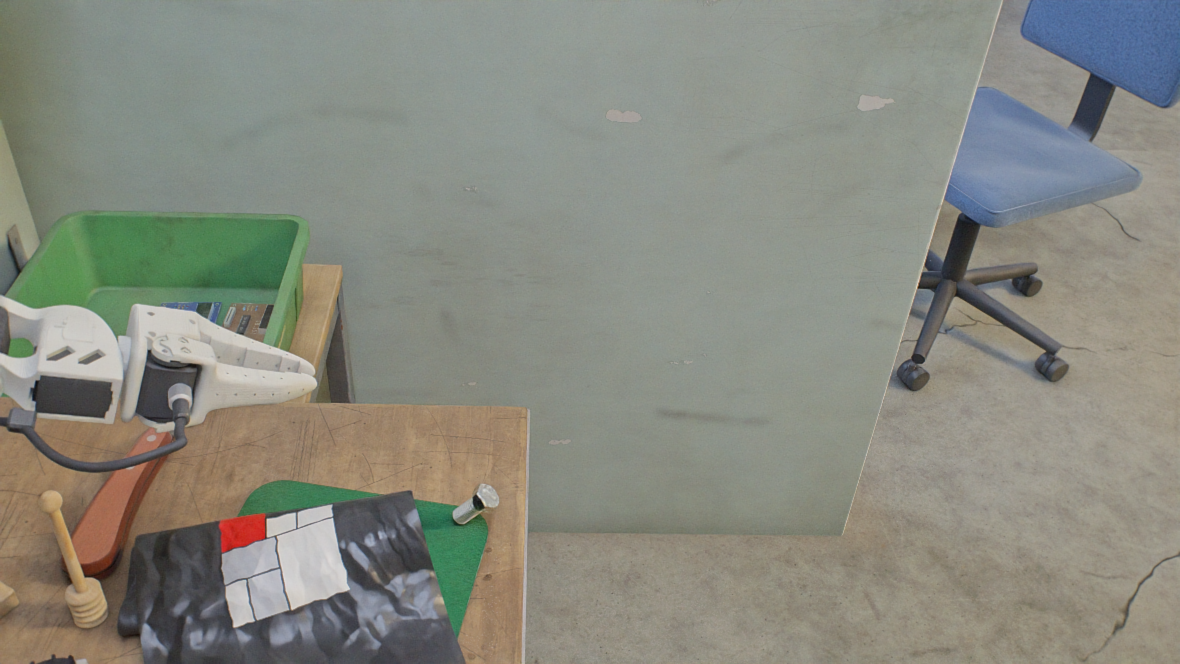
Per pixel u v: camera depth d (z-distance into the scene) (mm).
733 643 1690
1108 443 2113
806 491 1809
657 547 1840
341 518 678
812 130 1383
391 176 1407
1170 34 1968
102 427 791
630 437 1717
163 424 544
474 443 798
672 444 1730
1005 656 1697
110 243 1333
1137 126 3280
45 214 1427
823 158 1410
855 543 1870
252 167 1393
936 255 2431
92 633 650
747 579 1794
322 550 664
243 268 1363
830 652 1686
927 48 1318
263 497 740
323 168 1397
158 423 543
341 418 813
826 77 1338
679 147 1393
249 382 558
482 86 1332
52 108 1333
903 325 1590
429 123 1361
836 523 1862
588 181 1421
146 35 1278
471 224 1457
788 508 1834
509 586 694
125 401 531
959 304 2469
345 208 1436
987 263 2615
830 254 1506
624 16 1281
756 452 1747
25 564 688
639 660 1656
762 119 1371
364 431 803
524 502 755
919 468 2029
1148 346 2377
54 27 1268
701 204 1448
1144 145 3178
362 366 1608
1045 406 2194
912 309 2444
